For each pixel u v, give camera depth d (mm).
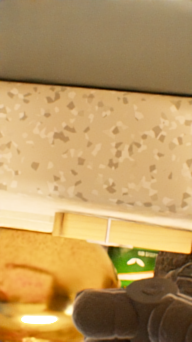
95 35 284
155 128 253
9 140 263
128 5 283
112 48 282
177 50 278
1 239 623
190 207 250
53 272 602
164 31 279
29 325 595
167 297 223
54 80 285
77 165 257
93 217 336
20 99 263
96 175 255
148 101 256
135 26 282
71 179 257
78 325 227
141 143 254
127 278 745
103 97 259
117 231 344
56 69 285
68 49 285
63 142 259
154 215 282
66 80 284
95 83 282
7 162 262
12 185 262
